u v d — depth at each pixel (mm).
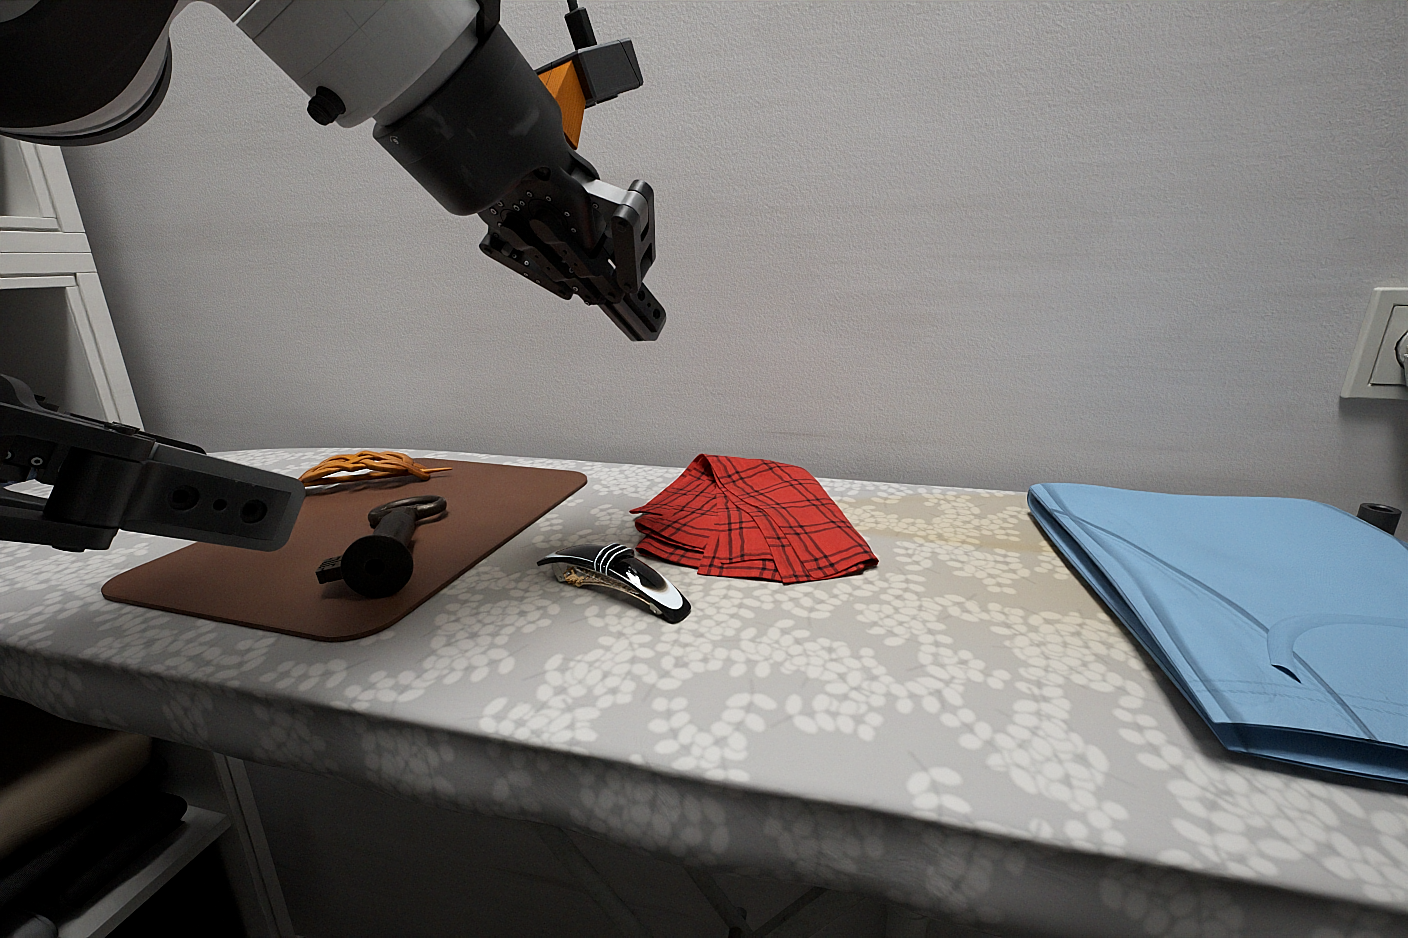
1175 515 408
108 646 330
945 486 577
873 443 581
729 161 537
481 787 280
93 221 722
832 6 485
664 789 255
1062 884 223
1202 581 325
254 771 969
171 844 809
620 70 338
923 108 491
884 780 240
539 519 485
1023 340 524
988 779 240
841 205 526
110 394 682
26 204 614
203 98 640
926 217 514
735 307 574
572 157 300
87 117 205
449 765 281
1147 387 513
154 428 798
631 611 357
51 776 684
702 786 248
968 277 520
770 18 498
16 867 656
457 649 324
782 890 778
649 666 309
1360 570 333
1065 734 262
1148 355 505
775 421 597
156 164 678
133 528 155
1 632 344
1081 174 479
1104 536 379
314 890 1029
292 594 372
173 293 725
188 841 813
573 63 322
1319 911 203
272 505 174
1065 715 273
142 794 794
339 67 239
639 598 358
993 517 479
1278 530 385
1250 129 447
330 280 669
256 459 636
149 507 151
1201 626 289
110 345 675
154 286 729
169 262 713
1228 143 452
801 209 535
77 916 721
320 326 690
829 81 501
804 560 398
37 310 654
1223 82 443
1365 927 200
